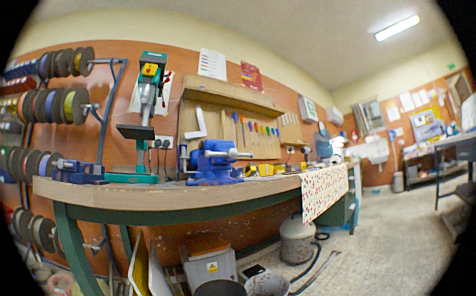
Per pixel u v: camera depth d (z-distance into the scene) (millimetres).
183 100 972
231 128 1150
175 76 1006
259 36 1737
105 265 376
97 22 554
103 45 640
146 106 695
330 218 879
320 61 2175
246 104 1167
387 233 605
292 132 1639
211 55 1264
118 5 678
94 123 597
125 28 769
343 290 327
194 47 1174
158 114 879
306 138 1833
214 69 1239
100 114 631
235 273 594
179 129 915
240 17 1386
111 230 514
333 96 3234
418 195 740
